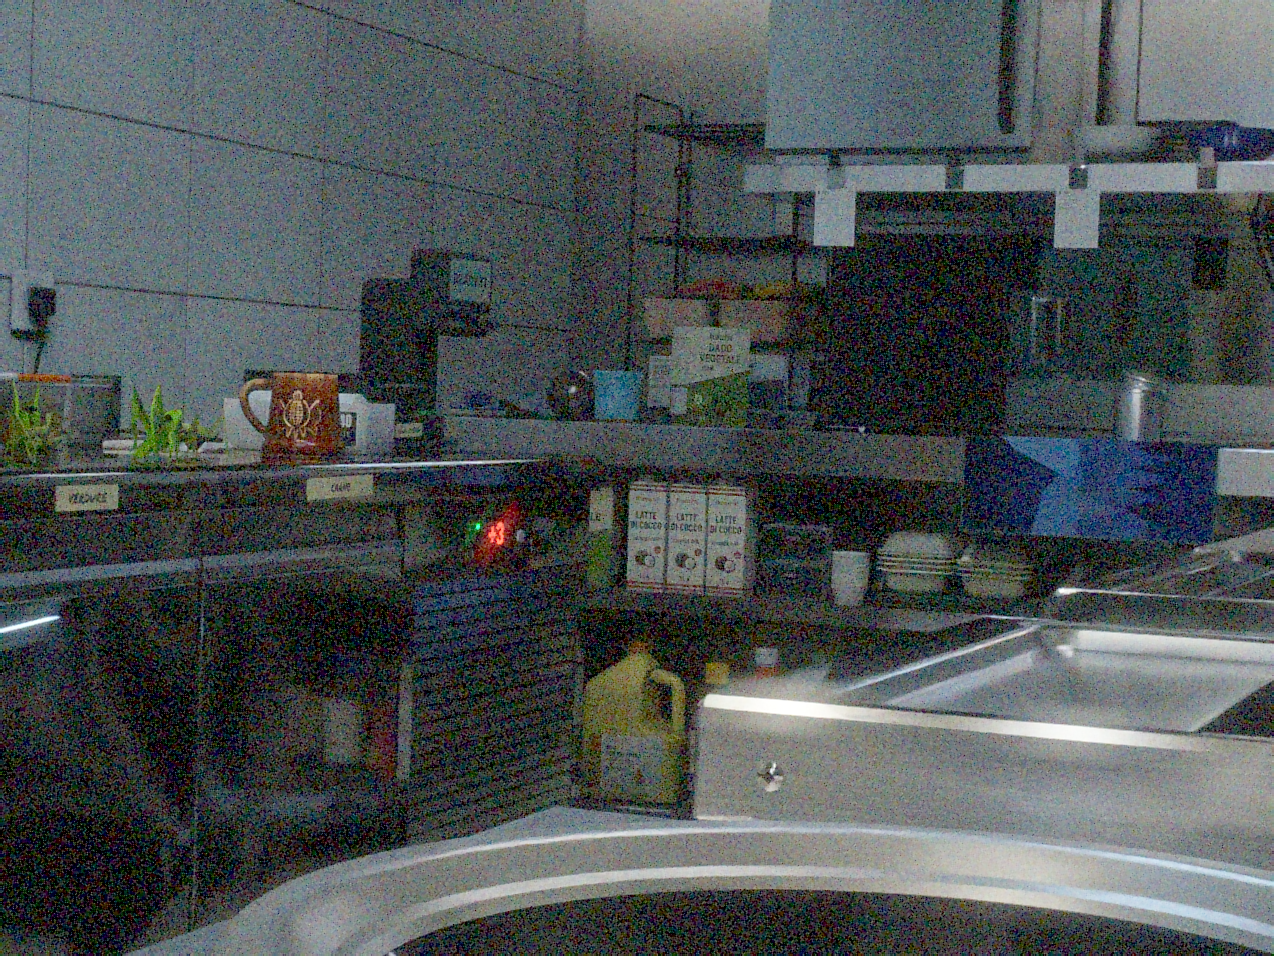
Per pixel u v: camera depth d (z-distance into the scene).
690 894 0.751
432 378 3.455
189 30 3.659
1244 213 4.233
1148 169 3.881
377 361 3.445
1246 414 4.471
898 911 0.755
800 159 4.205
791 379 4.534
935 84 4.072
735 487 4.138
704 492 4.166
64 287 3.402
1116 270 4.562
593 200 4.980
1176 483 3.801
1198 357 4.505
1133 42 4.536
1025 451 3.896
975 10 4.042
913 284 5.810
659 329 4.659
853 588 4.065
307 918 0.634
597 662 4.930
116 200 3.507
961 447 3.943
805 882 0.762
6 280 3.281
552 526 3.261
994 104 4.032
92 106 3.443
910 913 0.754
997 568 4.018
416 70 4.333
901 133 4.097
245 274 3.838
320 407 2.866
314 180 4.022
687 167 4.896
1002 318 5.748
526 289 4.801
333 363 4.108
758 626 4.789
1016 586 4.010
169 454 2.581
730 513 4.142
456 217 4.505
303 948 0.610
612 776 4.270
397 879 0.693
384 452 3.103
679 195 4.874
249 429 3.082
